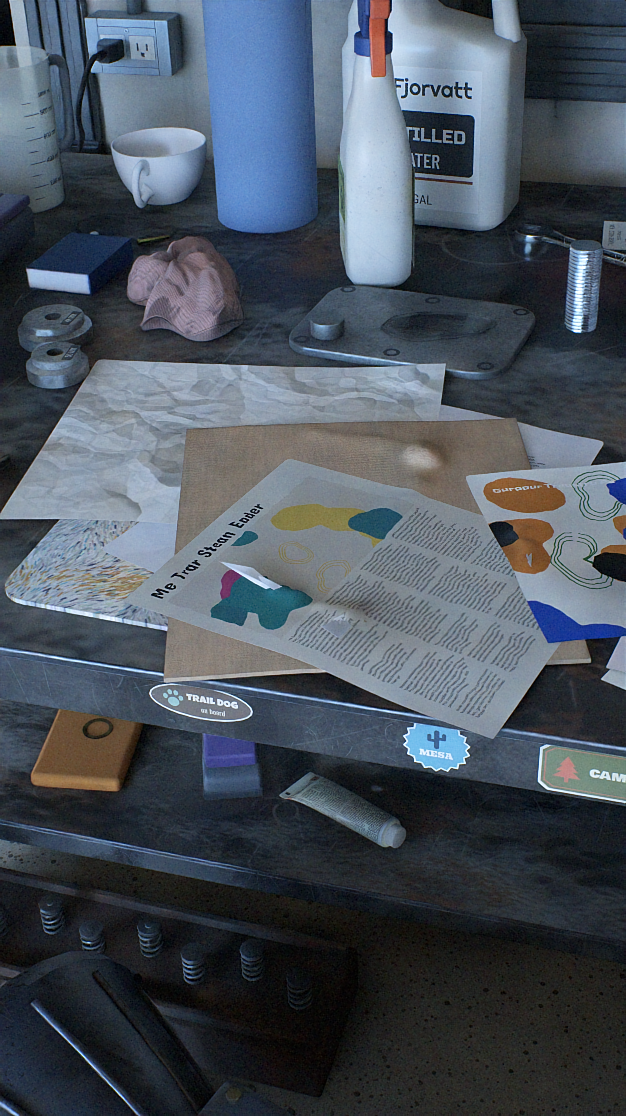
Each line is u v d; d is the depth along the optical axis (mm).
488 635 906
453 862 1649
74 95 1832
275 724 907
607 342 1271
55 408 1201
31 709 1909
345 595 941
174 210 1594
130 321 1345
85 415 1185
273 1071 1618
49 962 1341
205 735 1738
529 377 1219
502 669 878
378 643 898
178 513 1036
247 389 1215
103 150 1874
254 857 1667
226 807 1738
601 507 1036
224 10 1399
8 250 1472
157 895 1892
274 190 1497
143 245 1508
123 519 1037
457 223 1503
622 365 1232
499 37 1417
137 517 1038
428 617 924
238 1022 1610
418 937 1817
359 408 1178
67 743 1815
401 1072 1650
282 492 1055
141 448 1126
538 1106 1606
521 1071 1646
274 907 1868
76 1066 1261
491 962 1779
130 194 1643
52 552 1006
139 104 1828
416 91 1440
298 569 970
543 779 867
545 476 1069
